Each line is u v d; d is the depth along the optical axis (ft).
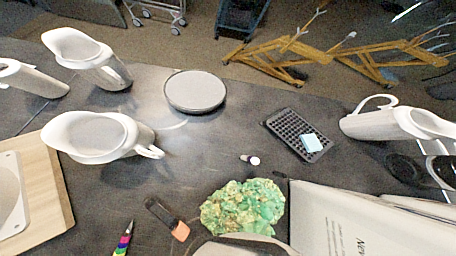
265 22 6.551
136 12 5.770
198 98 0.719
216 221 0.493
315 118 0.873
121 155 0.422
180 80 0.760
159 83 0.862
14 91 0.733
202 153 0.694
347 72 5.511
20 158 0.554
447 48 7.410
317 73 5.278
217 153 0.703
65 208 0.515
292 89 4.746
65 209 0.513
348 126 0.810
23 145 0.578
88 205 0.550
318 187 0.535
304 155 0.723
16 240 0.450
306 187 0.560
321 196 0.488
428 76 6.013
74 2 4.443
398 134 0.631
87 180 0.588
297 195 0.585
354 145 0.815
